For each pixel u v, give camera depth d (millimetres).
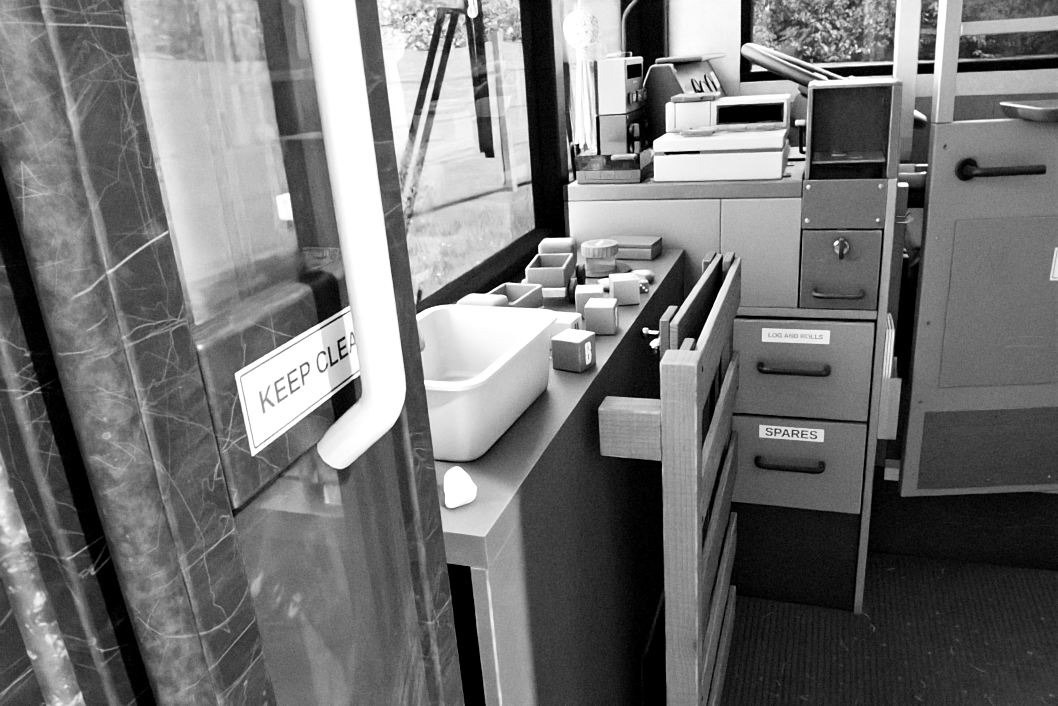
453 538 660
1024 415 1580
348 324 451
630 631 1227
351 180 372
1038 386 1559
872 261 1431
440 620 591
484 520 671
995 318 1516
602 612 1049
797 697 1480
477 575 665
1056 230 1453
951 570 1795
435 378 957
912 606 1692
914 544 1843
